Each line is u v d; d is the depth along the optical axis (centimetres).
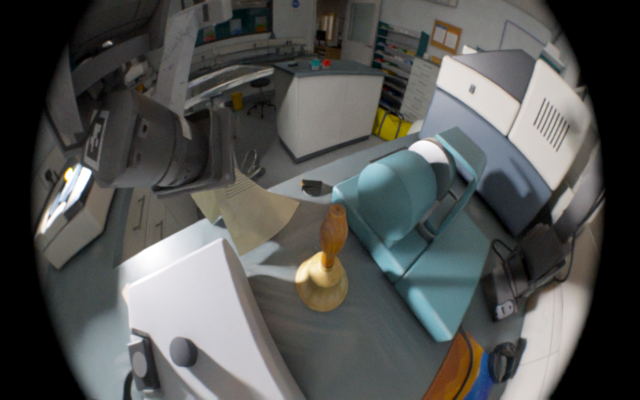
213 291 15.2
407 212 18.2
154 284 13.9
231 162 15.0
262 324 17.0
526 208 24.9
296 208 33.5
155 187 9.5
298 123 151.8
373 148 49.2
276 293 23.8
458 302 18.4
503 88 23.1
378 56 274.7
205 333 12.4
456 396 12.3
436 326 17.6
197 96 65.7
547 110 12.6
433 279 20.9
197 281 15.5
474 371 14.2
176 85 9.8
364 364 18.2
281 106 167.6
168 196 14.3
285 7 214.1
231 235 24.4
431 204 20.8
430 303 18.8
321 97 147.2
